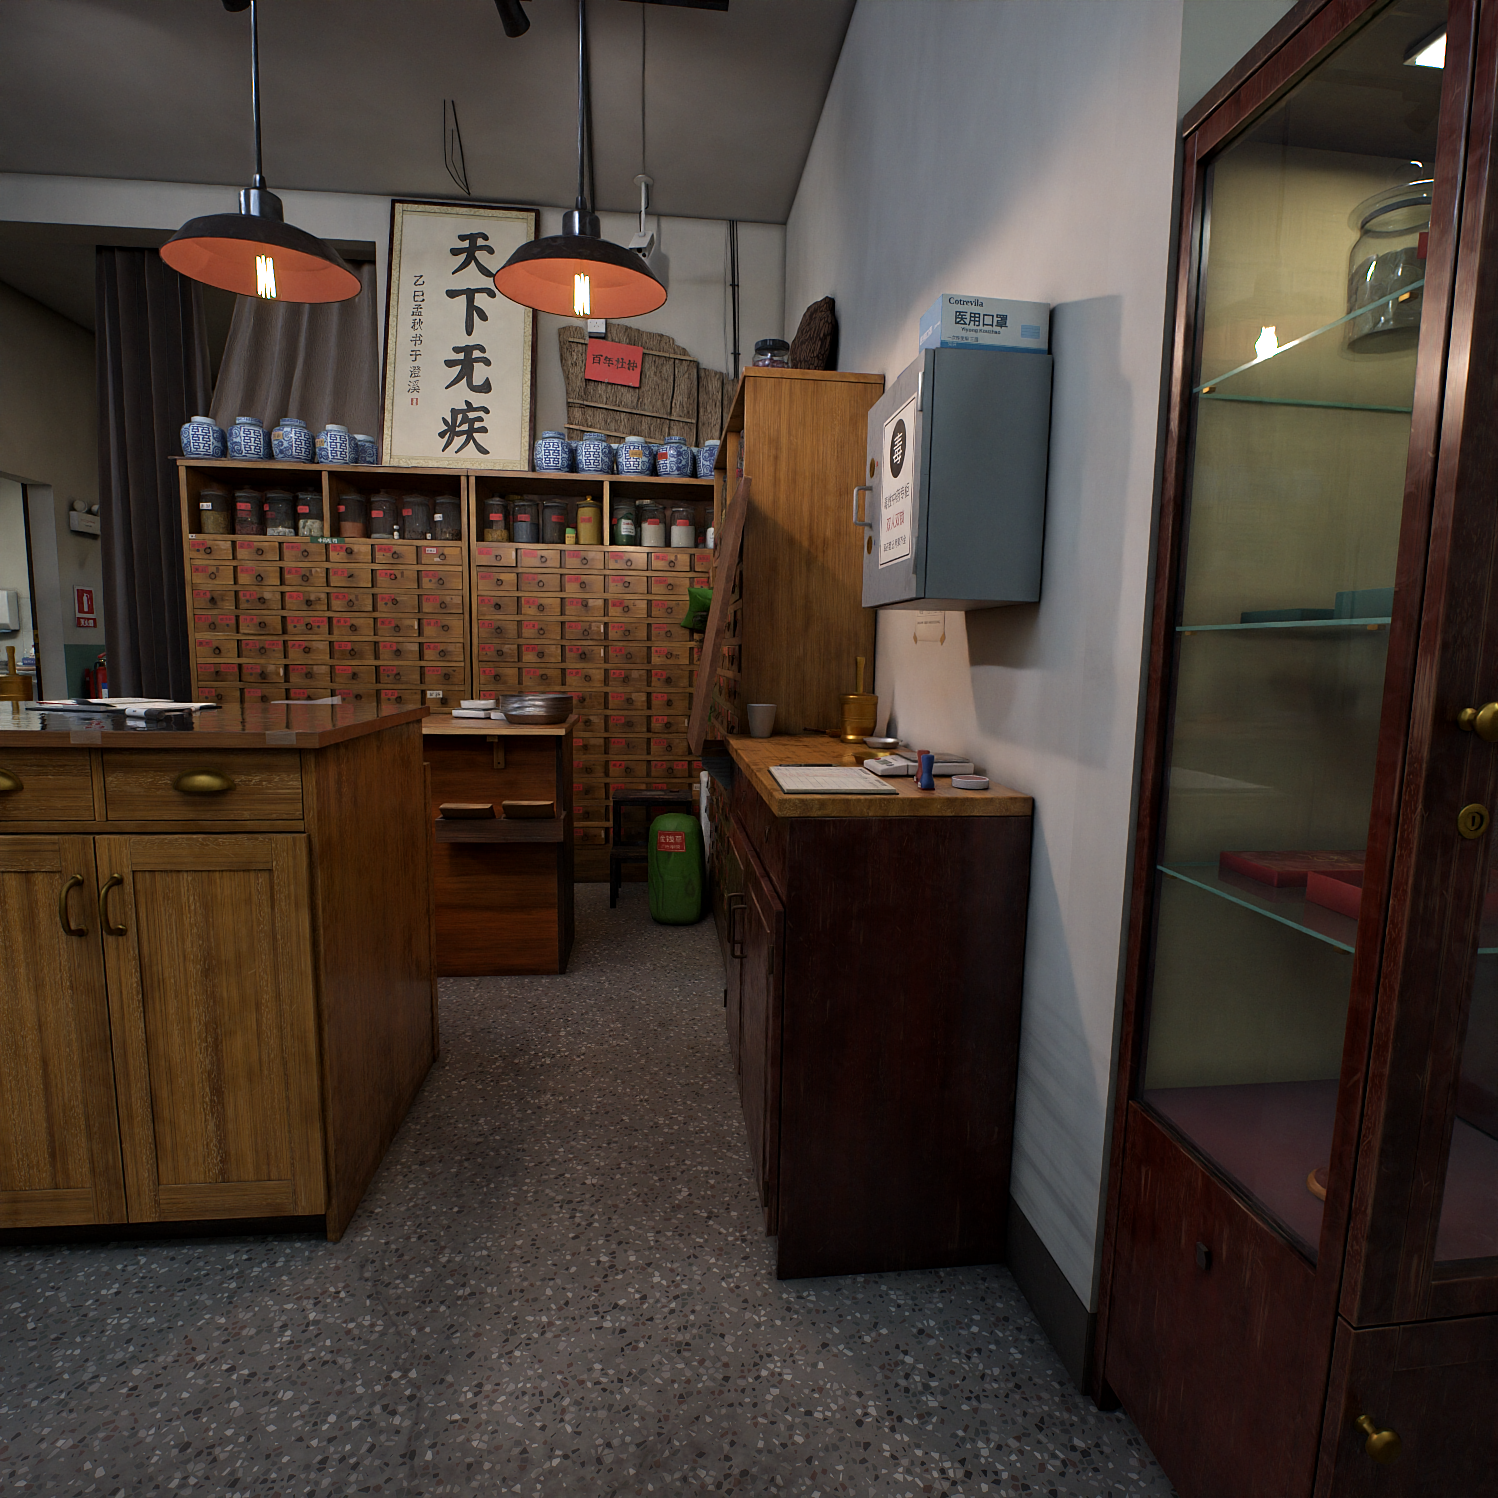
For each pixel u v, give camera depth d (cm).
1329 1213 80.7
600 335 408.5
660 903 338.1
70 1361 126.9
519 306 392.3
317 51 295.7
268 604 367.7
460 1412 120.5
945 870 141.8
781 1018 142.0
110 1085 144.4
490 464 381.4
